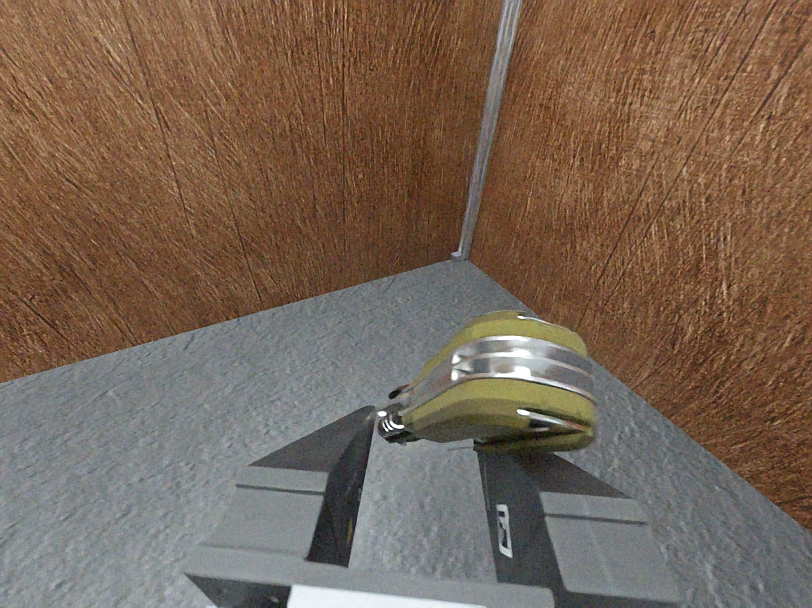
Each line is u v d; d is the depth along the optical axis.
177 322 0.469
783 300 0.276
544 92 0.419
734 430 0.335
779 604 0.262
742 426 0.328
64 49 0.270
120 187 0.343
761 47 0.248
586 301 0.451
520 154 0.482
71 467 0.327
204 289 0.458
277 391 0.407
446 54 0.422
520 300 0.573
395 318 0.526
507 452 0.099
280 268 0.497
